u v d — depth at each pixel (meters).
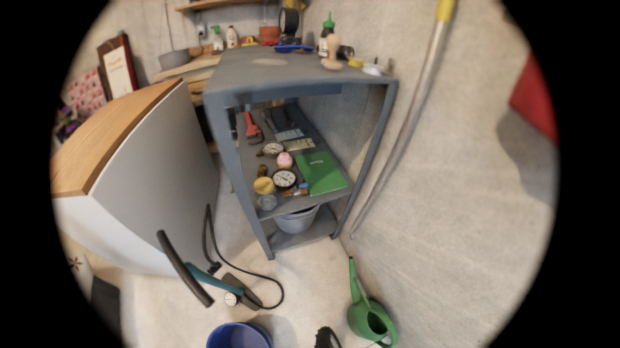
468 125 0.220
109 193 0.252
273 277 0.774
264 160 0.716
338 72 0.315
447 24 0.183
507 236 0.156
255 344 0.514
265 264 0.822
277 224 0.823
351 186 0.635
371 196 0.501
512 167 0.150
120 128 0.339
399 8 0.258
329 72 0.309
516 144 0.139
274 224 0.866
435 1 0.177
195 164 0.831
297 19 0.523
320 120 0.846
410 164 0.384
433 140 0.305
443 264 0.302
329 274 0.799
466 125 0.224
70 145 0.279
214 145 1.267
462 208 0.256
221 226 0.957
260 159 0.719
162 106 0.520
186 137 0.741
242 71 0.306
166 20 0.741
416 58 0.282
